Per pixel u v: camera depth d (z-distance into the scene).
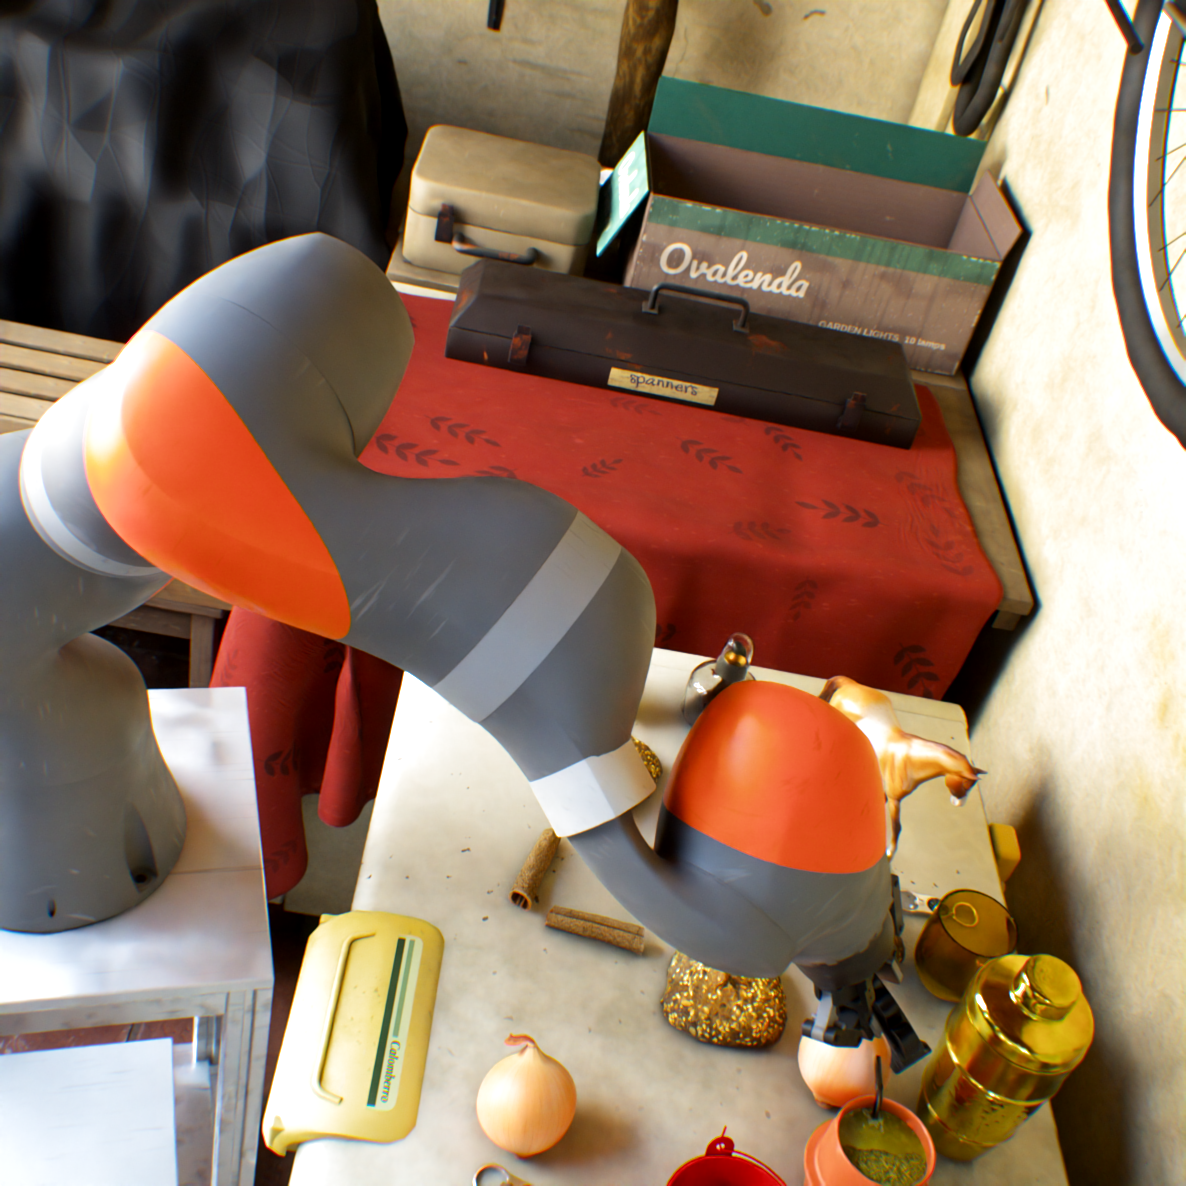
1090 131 1.923
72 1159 1.708
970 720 1.957
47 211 2.156
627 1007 1.251
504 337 1.926
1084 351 1.805
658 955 1.301
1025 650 1.814
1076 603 1.689
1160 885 1.381
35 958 1.259
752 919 0.795
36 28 2.067
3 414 1.998
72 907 1.277
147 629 2.251
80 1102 1.764
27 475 0.939
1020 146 2.197
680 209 2.036
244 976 1.287
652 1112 1.177
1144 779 1.450
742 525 1.769
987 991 1.102
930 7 2.703
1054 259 1.967
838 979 0.956
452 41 2.788
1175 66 1.397
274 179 2.149
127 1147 1.732
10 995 1.228
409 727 1.469
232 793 1.446
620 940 1.287
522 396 1.913
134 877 1.330
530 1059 1.109
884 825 0.845
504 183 2.101
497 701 0.791
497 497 0.794
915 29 2.730
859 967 0.947
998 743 1.845
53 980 1.246
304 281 0.778
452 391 1.888
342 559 0.751
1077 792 1.594
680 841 0.821
